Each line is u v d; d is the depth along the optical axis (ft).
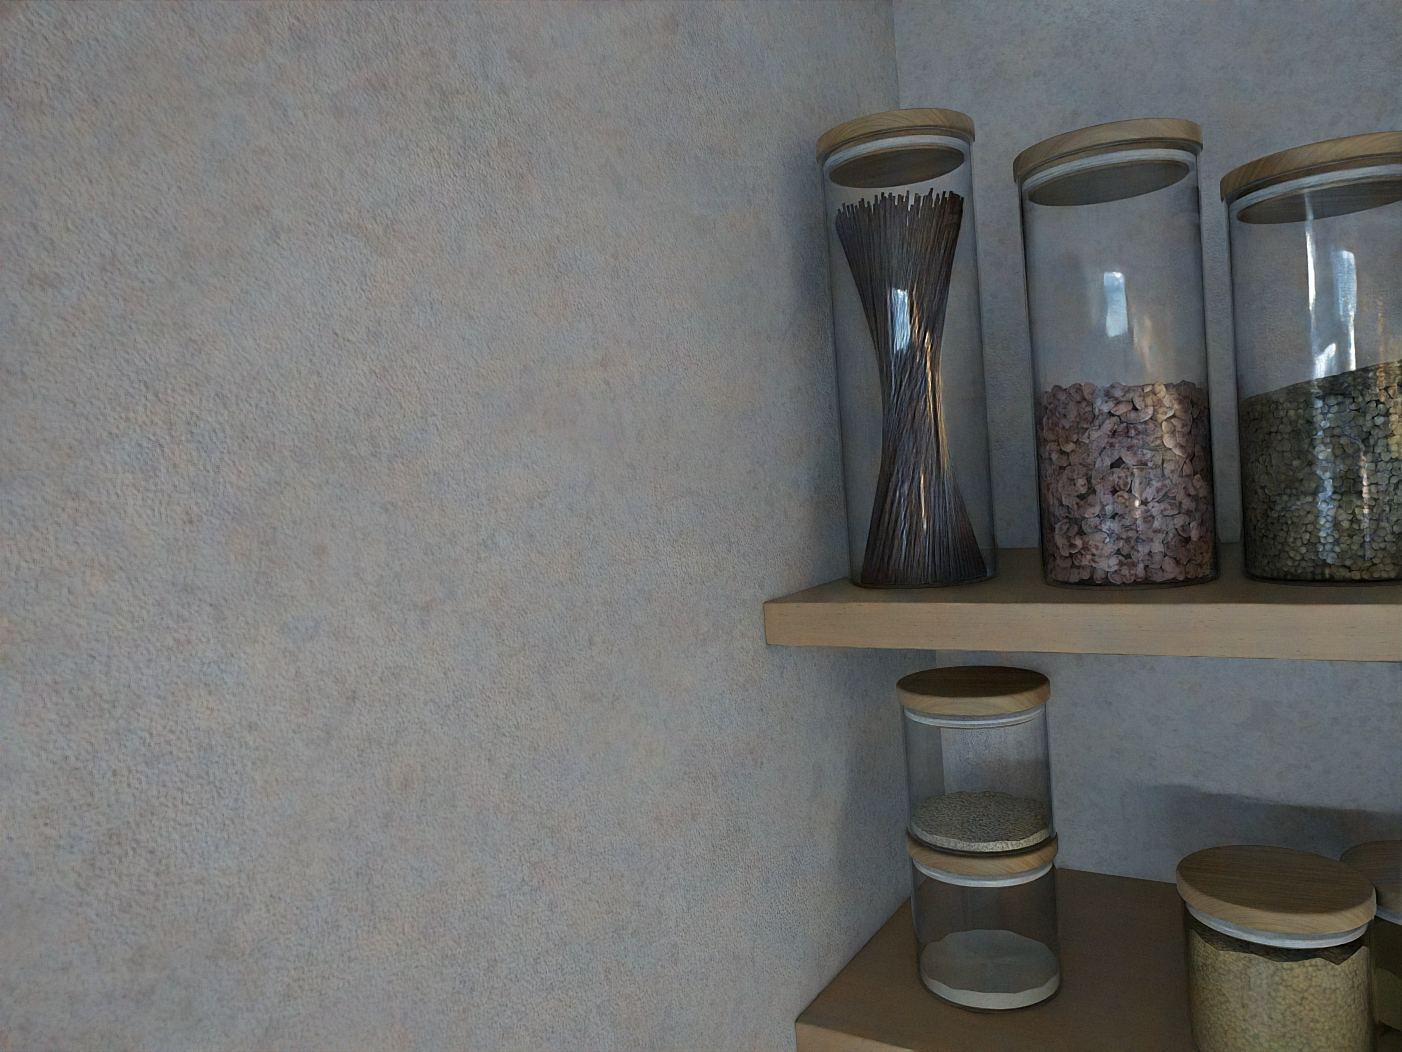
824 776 2.288
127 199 1.017
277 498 1.147
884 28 2.760
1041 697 2.082
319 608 1.188
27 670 0.925
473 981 1.371
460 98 1.410
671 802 1.778
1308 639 1.568
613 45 1.715
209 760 1.068
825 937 2.263
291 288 1.172
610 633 1.650
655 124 1.812
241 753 1.099
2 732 0.906
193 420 1.066
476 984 1.375
